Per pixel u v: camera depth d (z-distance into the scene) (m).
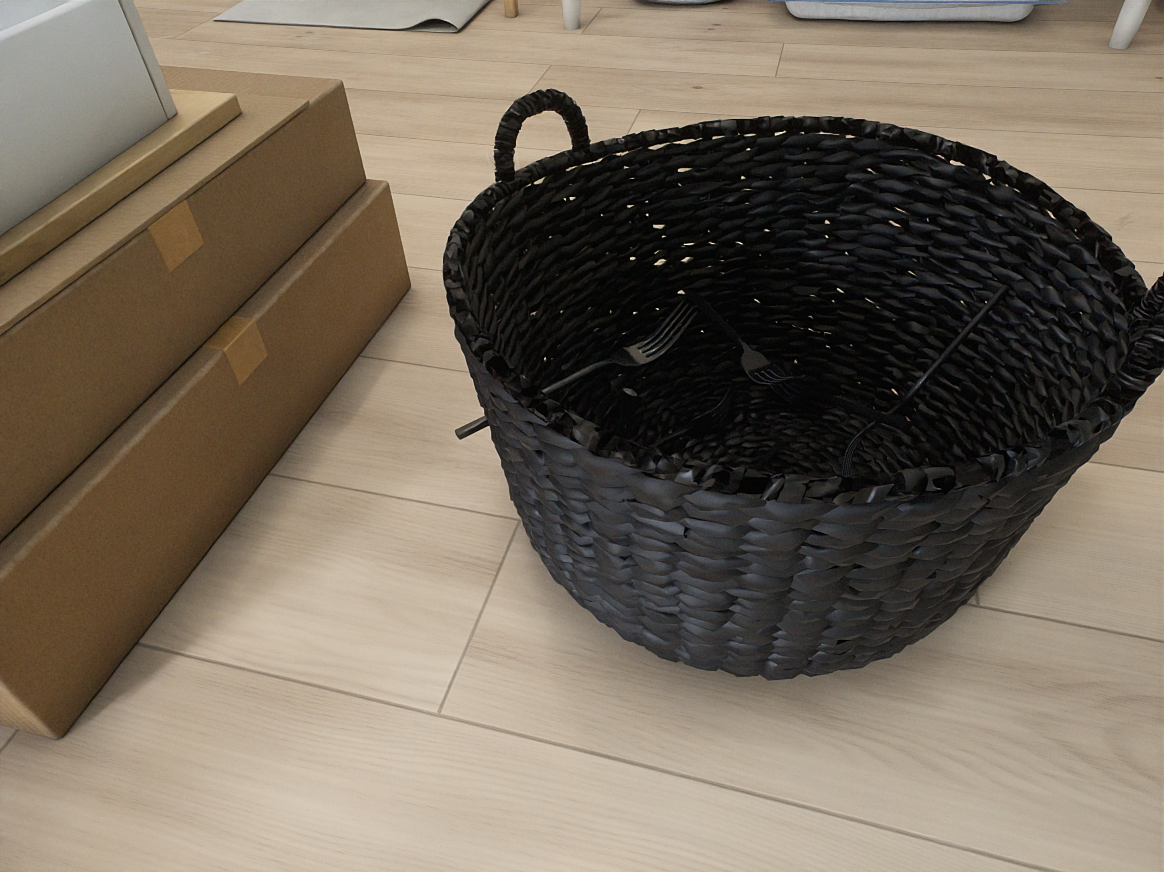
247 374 0.694
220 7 1.889
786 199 0.716
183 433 0.630
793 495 0.375
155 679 0.596
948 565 0.447
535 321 0.693
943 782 0.522
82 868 0.503
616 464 0.413
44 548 0.523
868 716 0.555
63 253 0.555
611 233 0.711
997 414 0.626
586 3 1.832
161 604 0.637
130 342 0.590
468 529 0.691
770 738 0.546
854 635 0.487
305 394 0.787
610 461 0.415
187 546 0.655
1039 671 0.577
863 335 0.755
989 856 0.489
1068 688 0.567
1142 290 0.484
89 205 0.582
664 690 0.574
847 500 0.372
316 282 0.776
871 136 0.663
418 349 0.886
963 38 1.560
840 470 0.713
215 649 0.613
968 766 0.529
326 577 0.659
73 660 0.561
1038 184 0.585
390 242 0.909
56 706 0.554
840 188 0.695
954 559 0.441
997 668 0.579
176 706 0.580
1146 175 1.120
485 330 0.577
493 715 0.565
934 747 0.538
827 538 0.400
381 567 0.664
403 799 0.525
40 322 0.517
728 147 0.697
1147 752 0.533
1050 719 0.551
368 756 0.547
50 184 0.570
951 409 0.687
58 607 0.542
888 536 0.402
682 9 1.773
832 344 0.780
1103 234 0.534
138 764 0.549
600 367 0.600
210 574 0.666
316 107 0.770
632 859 0.493
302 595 0.647
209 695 0.585
